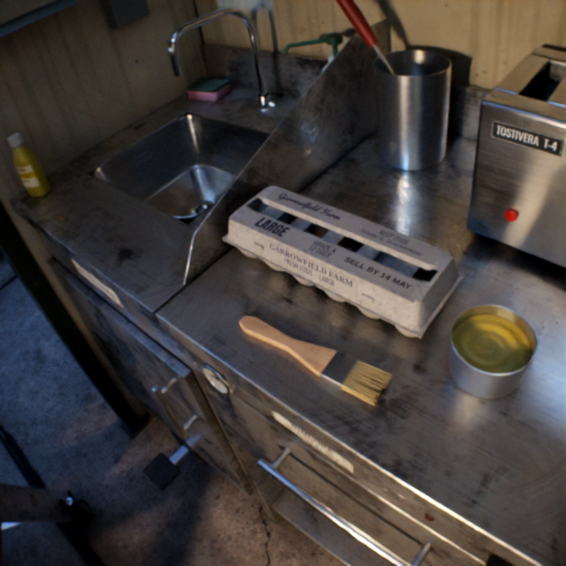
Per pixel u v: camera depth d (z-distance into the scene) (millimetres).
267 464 609
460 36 723
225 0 1011
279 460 612
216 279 645
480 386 444
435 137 730
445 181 735
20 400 1654
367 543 517
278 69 1026
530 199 521
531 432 423
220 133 1035
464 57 743
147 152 1031
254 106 1041
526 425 429
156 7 1007
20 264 991
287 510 1127
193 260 642
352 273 517
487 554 418
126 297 666
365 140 861
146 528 1262
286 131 690
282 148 698
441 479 408
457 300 558
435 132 723
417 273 562
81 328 1197
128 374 1168
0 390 1700
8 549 1234
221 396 689
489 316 487
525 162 498
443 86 675
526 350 450
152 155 1044
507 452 414
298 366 524
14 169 905
